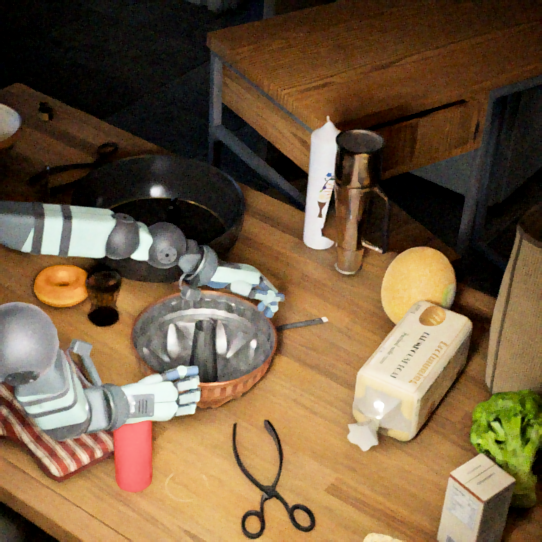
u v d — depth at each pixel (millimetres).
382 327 2205
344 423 2003
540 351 1924
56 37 5032
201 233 2397
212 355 2018
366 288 2294
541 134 4198
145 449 1818
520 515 1863
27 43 4984
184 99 4677
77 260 2317
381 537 1760
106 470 1894
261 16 5286
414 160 2828
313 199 2324
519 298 1917
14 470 1884
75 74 4790
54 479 1858
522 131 4029
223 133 3055
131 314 2198
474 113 2859
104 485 1869
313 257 2363
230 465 1915
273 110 2857
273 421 1998
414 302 2123
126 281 2274
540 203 1958
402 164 2812
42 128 2693
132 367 2085
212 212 2456
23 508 1849
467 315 2245
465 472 1735
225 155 4371
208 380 2039
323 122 2629
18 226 1796
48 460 1871
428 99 2749
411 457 1949
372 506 1863
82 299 2203
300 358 2126
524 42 2984
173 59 4931
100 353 2110
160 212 2447
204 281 1920
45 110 2718
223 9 5289
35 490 1854
